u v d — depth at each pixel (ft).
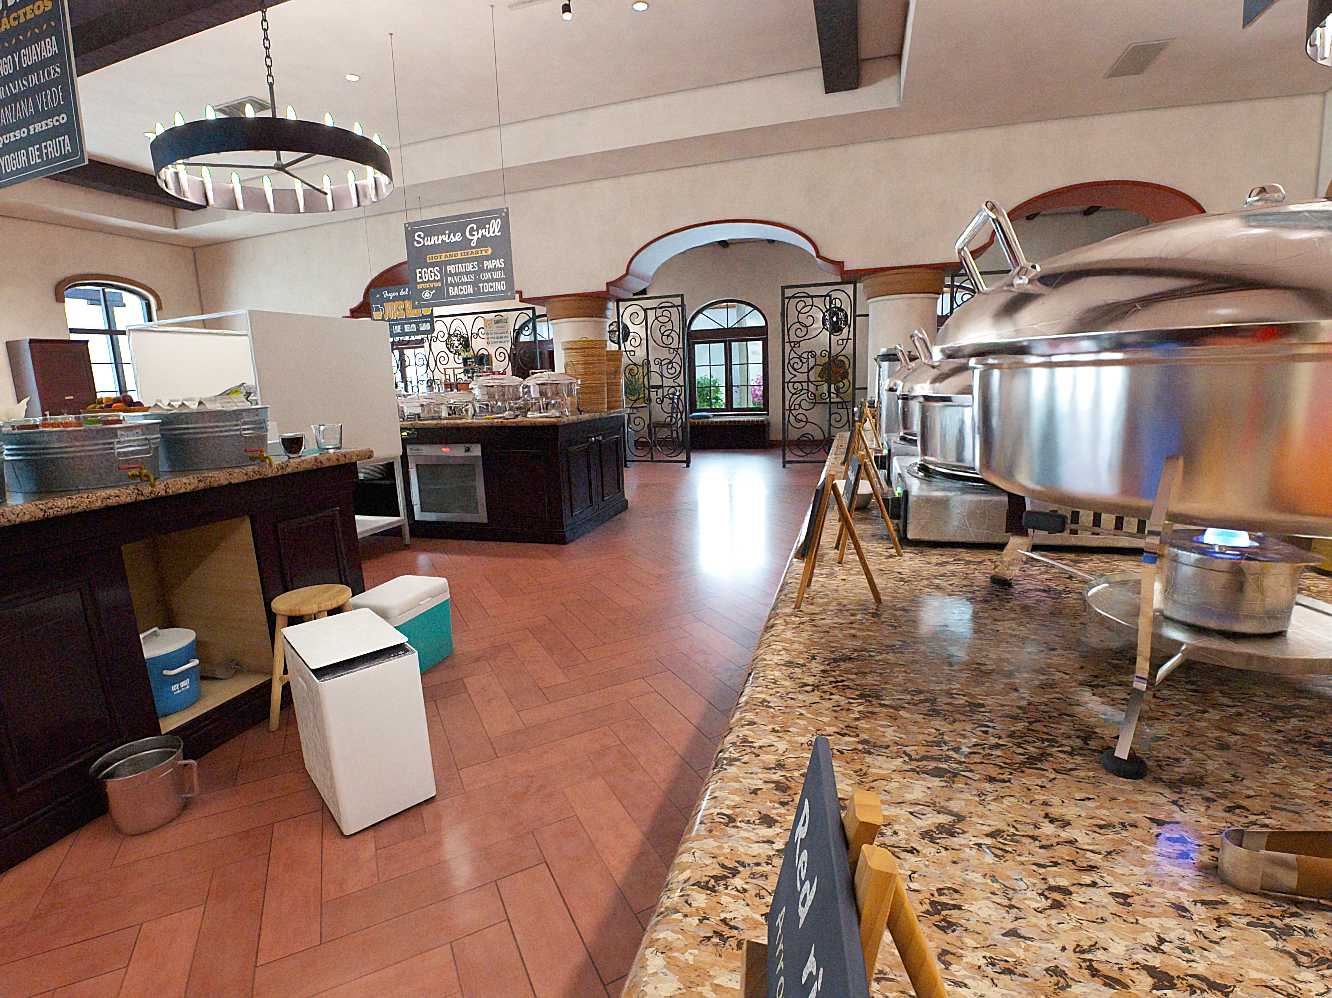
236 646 7.646
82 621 5.457
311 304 29.581
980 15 13.530
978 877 0.893
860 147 21.328
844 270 22.176
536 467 14.704
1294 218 0.951
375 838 5.219
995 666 1.541
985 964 0.755
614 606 10.585
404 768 5.494
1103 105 18.375
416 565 13.522
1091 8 13.215
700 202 23.302
